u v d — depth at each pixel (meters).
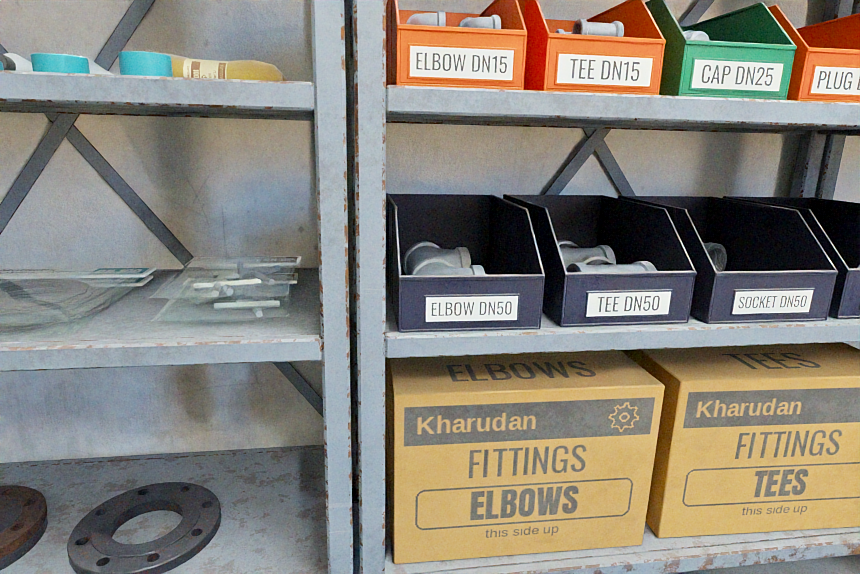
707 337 0.767
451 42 0.630
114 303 0.810
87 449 1.105
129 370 1.077
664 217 0.826
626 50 0.667
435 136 1.048
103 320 0.736
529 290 0.721
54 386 1.064
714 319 0.775
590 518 0.860
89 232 1.001
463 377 0.825
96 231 1.003
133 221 1.008
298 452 1.128
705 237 1.067
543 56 0.663
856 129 1.016
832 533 0.927
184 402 1.110
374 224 0.658
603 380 0.826
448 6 0.992
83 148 0.956
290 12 0.957
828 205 1.046
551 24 0.873
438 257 0.865
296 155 1.020
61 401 1.073
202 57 0.955
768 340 0.783
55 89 0.573
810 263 0.827
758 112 0.693
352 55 0.944
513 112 0.648
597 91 0.674
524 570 0.830
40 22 0.907
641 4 0.717
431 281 0.700
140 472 1.049
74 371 1.062
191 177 1.003
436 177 1.068
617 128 1.062
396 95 0.624
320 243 0.656
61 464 1.071
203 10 0.937
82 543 0.853
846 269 0.797
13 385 1.052
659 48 0.673
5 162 0.952
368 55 0.609
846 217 1.008
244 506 0.960
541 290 0.724
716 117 0.687
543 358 0.905
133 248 1.020
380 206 0.654
